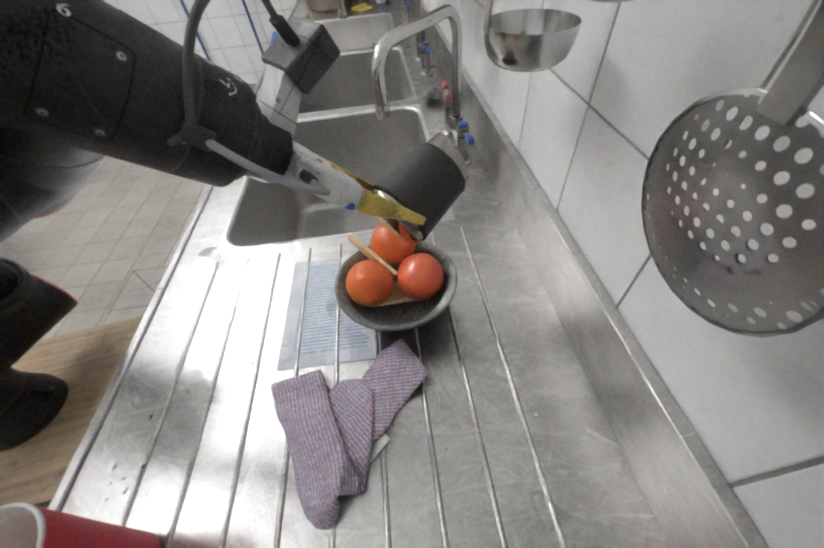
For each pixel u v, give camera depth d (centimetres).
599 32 38.8
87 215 243.3
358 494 41.8
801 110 12.1
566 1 44.4
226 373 53.7
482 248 67.7
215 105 20.5
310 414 45.9
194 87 19.6
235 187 88.4
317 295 62.6
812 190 21.2
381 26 201.6
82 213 245.3
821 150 11.8
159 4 261.5
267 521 40.6
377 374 50.4
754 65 23.5
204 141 19.8
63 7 15.3
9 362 61.4
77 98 16.3
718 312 17.8
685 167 17.0
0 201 20.1
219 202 84.5
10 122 16.2
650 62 32.2
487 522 39.1
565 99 47.9
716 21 25.6
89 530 31.6
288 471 44.0
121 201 252.2
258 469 44.4
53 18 15.0
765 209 13.6
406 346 52.6
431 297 58.4
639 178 35.7
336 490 38.7
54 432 65.1
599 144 41.6
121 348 76.4
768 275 14.3
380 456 44.3
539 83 55.0
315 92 165.0
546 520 38.8
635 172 36.2
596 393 47.2
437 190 40.1
